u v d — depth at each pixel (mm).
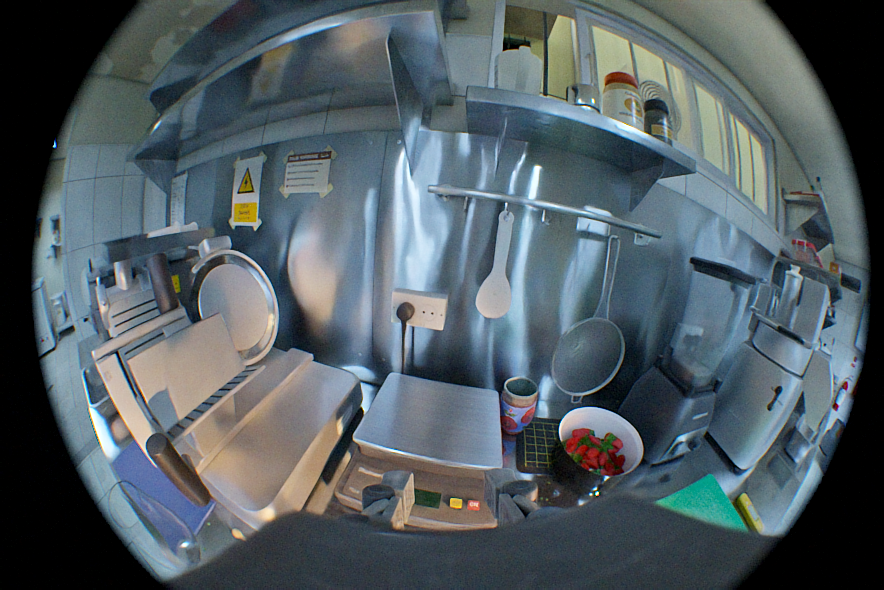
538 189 477
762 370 217
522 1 390
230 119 377
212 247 365
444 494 286
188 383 145
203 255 355
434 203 504
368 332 593
